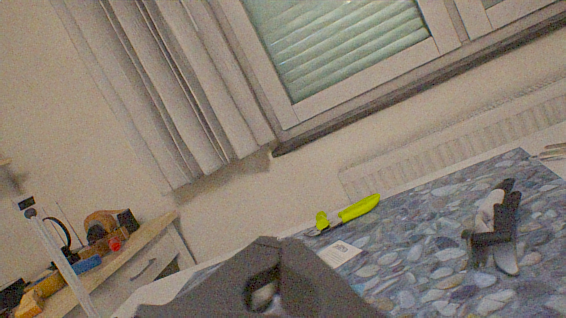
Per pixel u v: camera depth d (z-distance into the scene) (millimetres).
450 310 530
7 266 1795
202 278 1100
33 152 1914
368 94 1665
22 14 1734
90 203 1923
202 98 1469
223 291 145
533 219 629
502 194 645
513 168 824
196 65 1385
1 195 1899
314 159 1631
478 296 530
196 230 1838
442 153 1422
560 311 447
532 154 843
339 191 1645
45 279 1295
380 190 1506
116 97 1538
